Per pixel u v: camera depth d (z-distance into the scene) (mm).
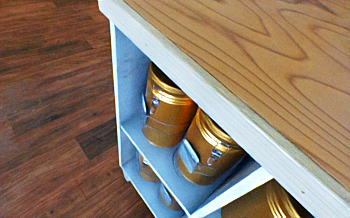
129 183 1097
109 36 1905
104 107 1382
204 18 336
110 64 1664
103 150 1187
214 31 314
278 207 329
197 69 246
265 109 223
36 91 1359
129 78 520
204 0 383
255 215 390
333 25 430
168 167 595
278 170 208
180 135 601
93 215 972
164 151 625
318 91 265
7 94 1302
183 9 342
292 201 313
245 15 375
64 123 1249
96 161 1138
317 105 246
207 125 392
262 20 376
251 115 214
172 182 569
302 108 237
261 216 373
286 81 265
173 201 776
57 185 1024
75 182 1049
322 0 532
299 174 191
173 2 352
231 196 333
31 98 1317
